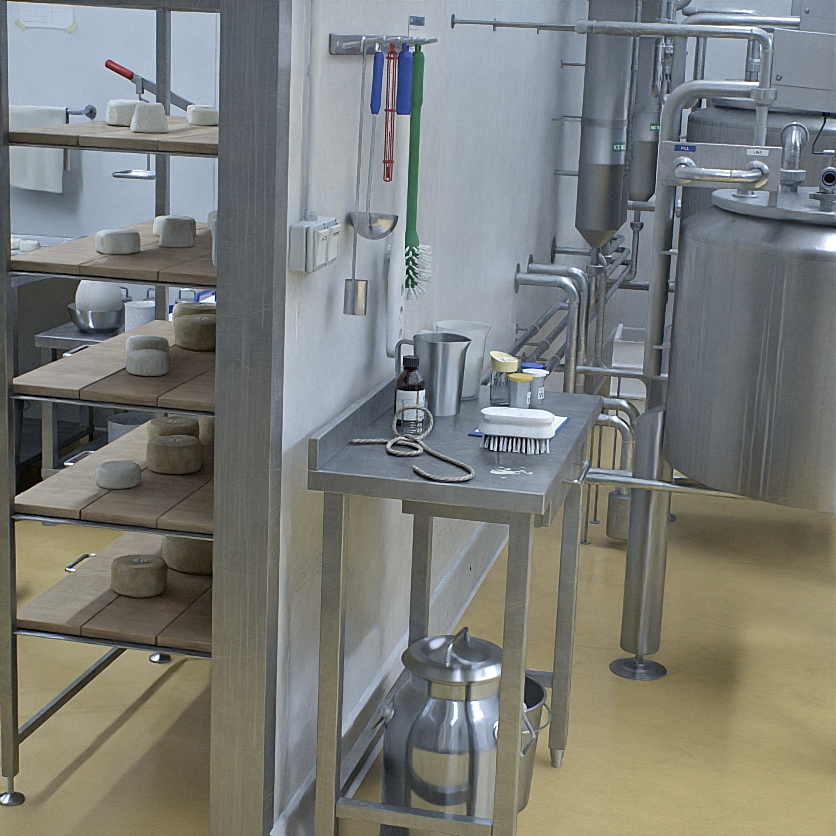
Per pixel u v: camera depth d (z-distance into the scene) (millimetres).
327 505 2996
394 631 4071
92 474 3676
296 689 3230
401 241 3493
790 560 5486
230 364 2887
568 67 6184
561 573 3732
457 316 4497
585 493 6193
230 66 2771
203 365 3635
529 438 3136
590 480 4282
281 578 3058
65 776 3697
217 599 2991
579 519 3695
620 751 3951
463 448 3162
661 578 4376
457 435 3263
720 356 3906
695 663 4534
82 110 5827
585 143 5827
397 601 4073
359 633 3708
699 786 3782
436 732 3141
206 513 3419
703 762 3909
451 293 4386
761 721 4162
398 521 4001
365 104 3340
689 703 4257
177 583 3756
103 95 5896
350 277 3348
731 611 4965
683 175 3738
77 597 3637
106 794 3619
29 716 4006
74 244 3581
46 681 4222
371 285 3525
